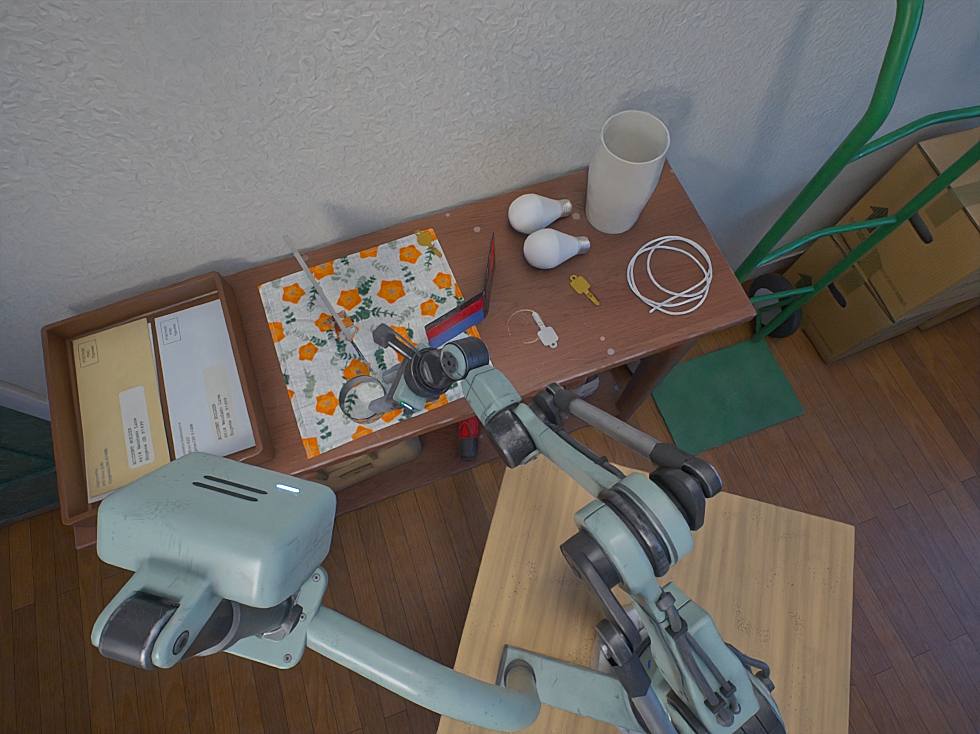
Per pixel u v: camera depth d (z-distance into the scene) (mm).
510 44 641
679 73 784
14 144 545
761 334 1584
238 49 537
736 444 1540
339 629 345
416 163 764
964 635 1370
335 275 814
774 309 1547
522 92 714
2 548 1433
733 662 367
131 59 511
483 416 529
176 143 606
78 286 752
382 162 740
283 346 774
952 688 1329
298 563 253
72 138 560
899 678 1336
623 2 643
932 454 1532
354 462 1176
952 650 1358
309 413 739
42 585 1402
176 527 234
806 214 1430
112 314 756
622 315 794
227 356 759
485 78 673
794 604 629
